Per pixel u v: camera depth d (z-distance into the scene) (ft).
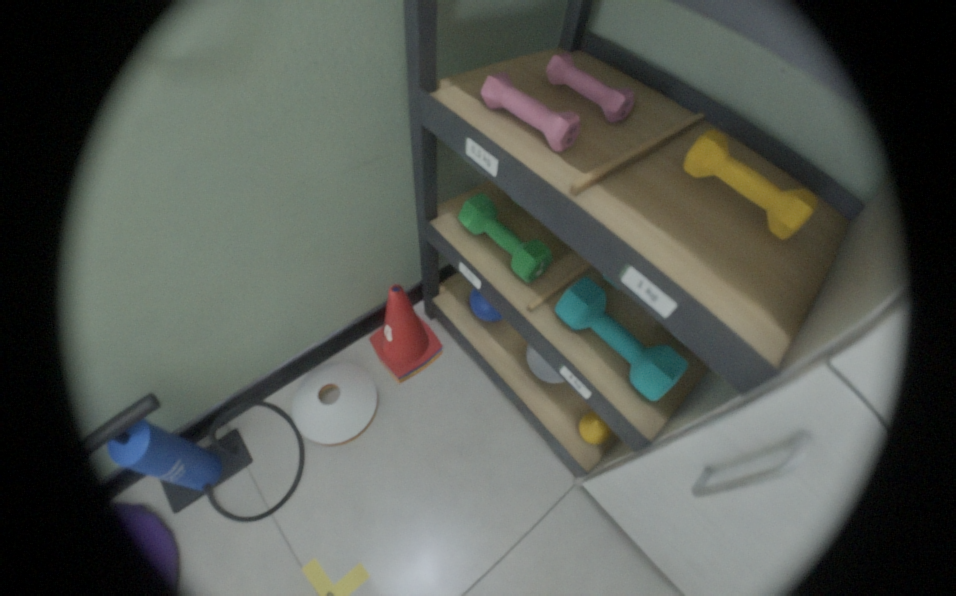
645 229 1.237
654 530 1.815
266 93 1.374
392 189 2.219
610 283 2.106
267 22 1.194
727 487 1.017
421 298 3.275
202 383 2.188
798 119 1.492
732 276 1.157
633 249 1.124
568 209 1.252
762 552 1.212
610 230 1.161
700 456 1.252
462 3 1.656
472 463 2.600
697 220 1.293
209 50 1.126
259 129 1.454
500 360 2.707
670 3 1.646
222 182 1.493
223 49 1.157
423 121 1.666
